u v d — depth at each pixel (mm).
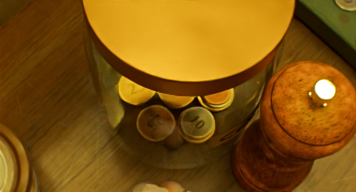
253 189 338
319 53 390
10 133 306
